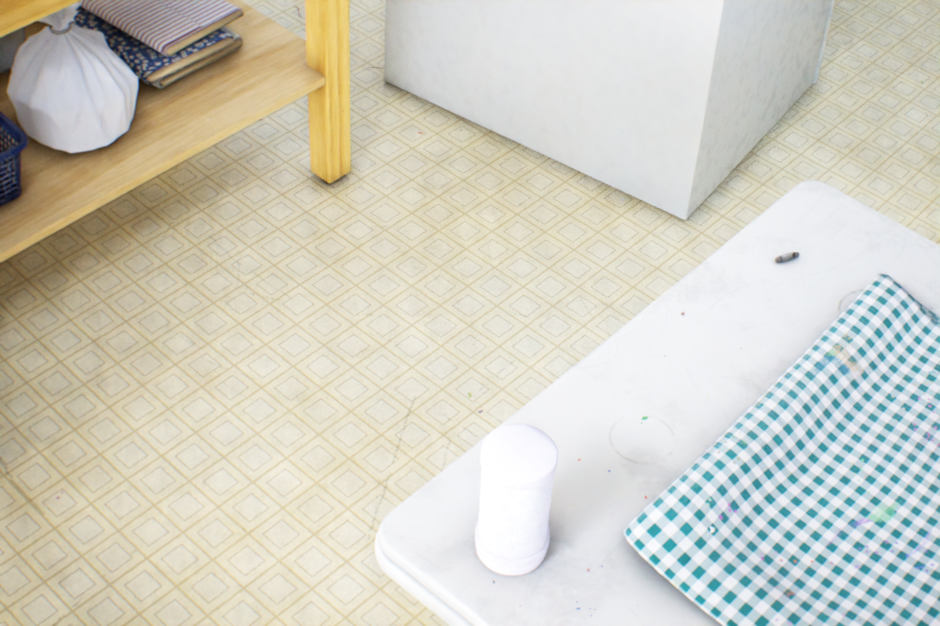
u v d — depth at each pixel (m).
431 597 1.240
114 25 2.568
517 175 2.874
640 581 1.256
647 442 1.389
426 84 3.017
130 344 2.397
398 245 2.673
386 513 2.178
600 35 2.687
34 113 2.306
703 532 1.273
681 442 1.393
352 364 2.421
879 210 2.901
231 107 2.515
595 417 1.409
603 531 1.297
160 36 2.523
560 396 1.426
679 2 2.548
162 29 2.542
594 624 1.214
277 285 2.553
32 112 2.305
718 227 2.808
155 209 2.680
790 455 1.366
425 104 3.034
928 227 2.872
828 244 1.655
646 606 1.235
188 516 2.126
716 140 2.774
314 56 2.611
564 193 2.844
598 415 1.411
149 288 2.510
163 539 2.085
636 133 2.764
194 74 2.583
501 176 2.867
